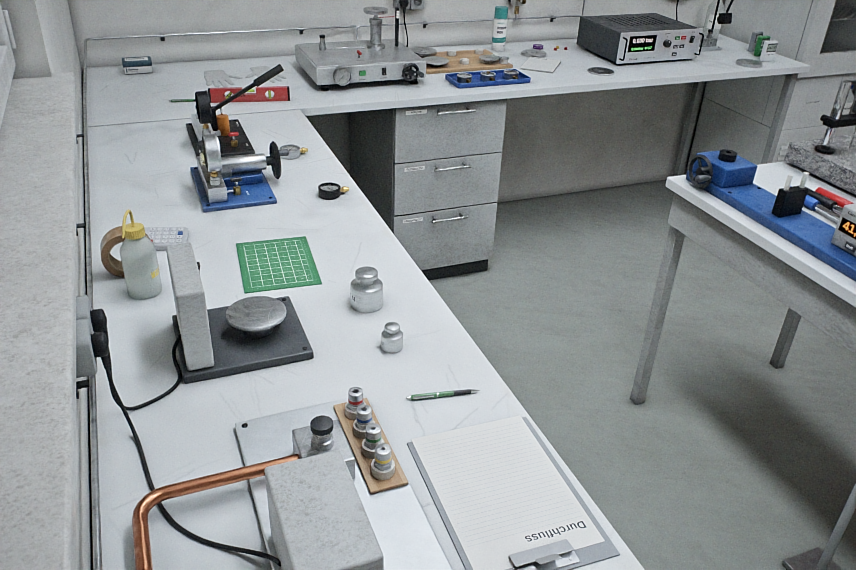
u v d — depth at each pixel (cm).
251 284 172.2
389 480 119.8
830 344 320.1
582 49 373.9
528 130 411.9
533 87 314.9
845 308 185.1
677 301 344.9
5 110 155.1
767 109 400.0
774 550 225.7
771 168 247.2
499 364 298.9
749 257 212.2
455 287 347.7
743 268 215.1
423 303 168.8
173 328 156.7
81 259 172.5
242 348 148.4
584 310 335.2
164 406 135.9
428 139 310.1
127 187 214.8
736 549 225.4
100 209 202.3
